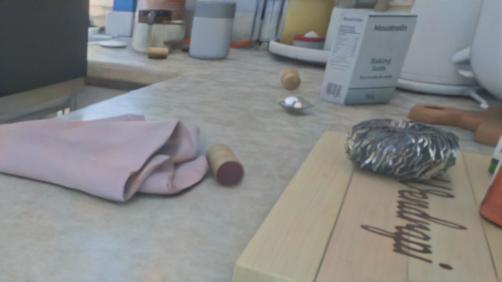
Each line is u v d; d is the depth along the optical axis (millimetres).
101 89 1072
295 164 432
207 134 516
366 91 665
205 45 1061
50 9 824
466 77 717
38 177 376
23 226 309
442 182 344
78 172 347
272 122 570
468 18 689
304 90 761
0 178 386
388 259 242
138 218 323
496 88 505
